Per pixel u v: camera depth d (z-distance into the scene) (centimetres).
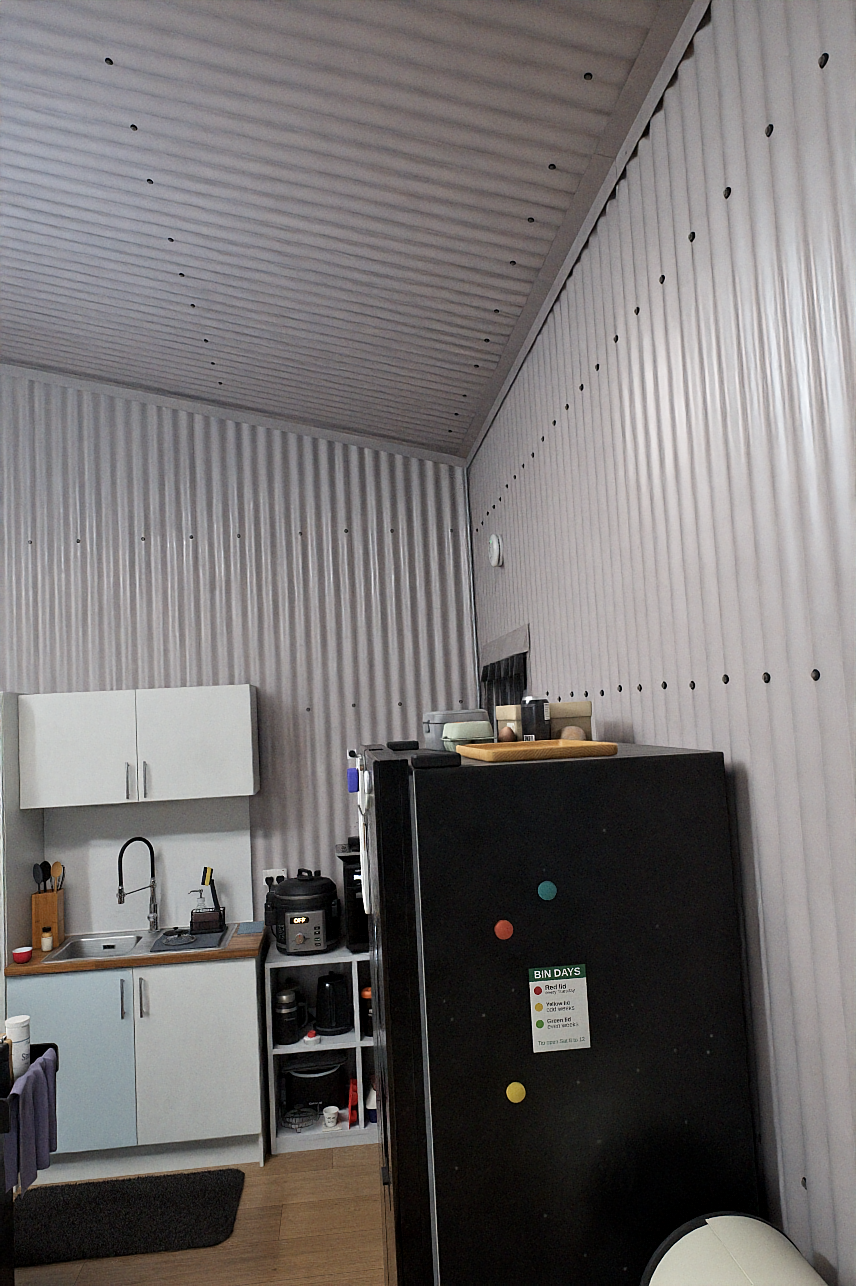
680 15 164.4
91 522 423.1
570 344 251.3
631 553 208.0
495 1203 145.4
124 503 425.1
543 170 217.7
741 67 145.1
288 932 382.1
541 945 149.6
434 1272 144.3
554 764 152.4
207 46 195.7
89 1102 354.6
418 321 307.6
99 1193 344.3
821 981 133.3
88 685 417.6
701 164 165.0
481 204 233.7
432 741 220.0
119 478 427.2
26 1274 297.4
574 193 222.1
